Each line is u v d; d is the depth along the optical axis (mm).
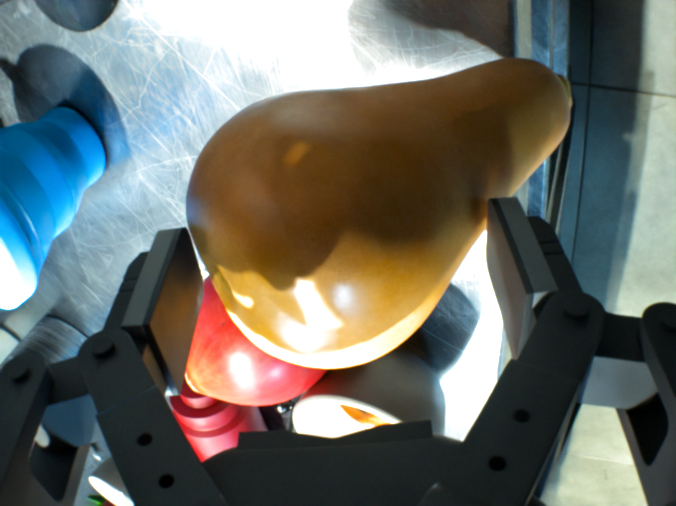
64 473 108
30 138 260
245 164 119
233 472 85
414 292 125
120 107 279
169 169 292
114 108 282
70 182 274
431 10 189
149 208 319
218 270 139
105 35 253
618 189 1105
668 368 88
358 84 219
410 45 200
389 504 78
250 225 117
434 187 125
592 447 1625
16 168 247
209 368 253
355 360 134
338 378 266
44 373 105
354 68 215
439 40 195
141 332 116
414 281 124
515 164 147
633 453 99
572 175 1135
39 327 464
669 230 1103
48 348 444
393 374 264
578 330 98
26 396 100
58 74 283
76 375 111
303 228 114
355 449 87
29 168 254
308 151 117
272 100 131
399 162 122
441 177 128
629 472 1630
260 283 121
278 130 120
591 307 102
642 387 99
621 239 1171
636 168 1059
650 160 1034
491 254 142
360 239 115
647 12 867
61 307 454
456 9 185
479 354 283
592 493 1775
